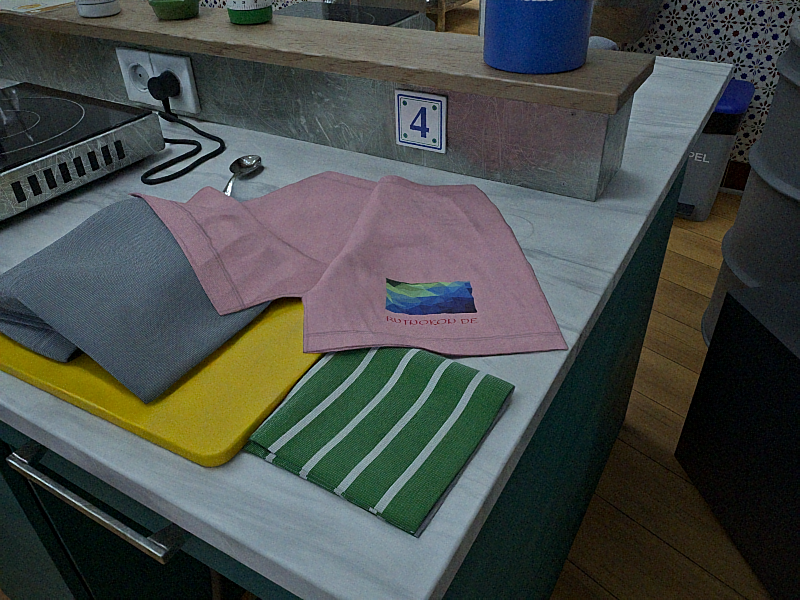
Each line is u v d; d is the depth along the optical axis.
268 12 0.956
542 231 0.700
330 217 0.736
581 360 0.818
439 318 0.574
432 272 0.636
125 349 0.489
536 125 0.738
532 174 0.772
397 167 0.849
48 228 0.740
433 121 0.798
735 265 1.734
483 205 0.748
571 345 0.542
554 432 0.792
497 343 0.543
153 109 1.066
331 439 0.456
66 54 1.109
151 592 1.066
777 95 1.552
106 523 0.520
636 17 2.276
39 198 0.761
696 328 1.988
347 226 0.717
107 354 0.481
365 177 0.827
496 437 0.461
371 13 1.314
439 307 0.587
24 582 1.065
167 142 0.936
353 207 0.754
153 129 0.868
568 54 0.702
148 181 0.826
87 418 0.489
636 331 1.321
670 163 0.833
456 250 0.667
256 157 0.869
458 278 0.625
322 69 0.818
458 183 0.804
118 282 0.536
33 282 0.513
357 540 0.396
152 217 0.610
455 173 0.828
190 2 0.986
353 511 0.414
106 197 0.802
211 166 0.871
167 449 0.461
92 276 0.534
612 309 0.933
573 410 0.876
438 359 0.511
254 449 0.453
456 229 0.701
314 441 0.454
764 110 2.506
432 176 0.823
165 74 0.978
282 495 0.426
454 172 0.828
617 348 1.118
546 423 0.728
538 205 0.749
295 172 0.846
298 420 0.466
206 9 1.057
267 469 0.444
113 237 0.605
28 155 0.748
